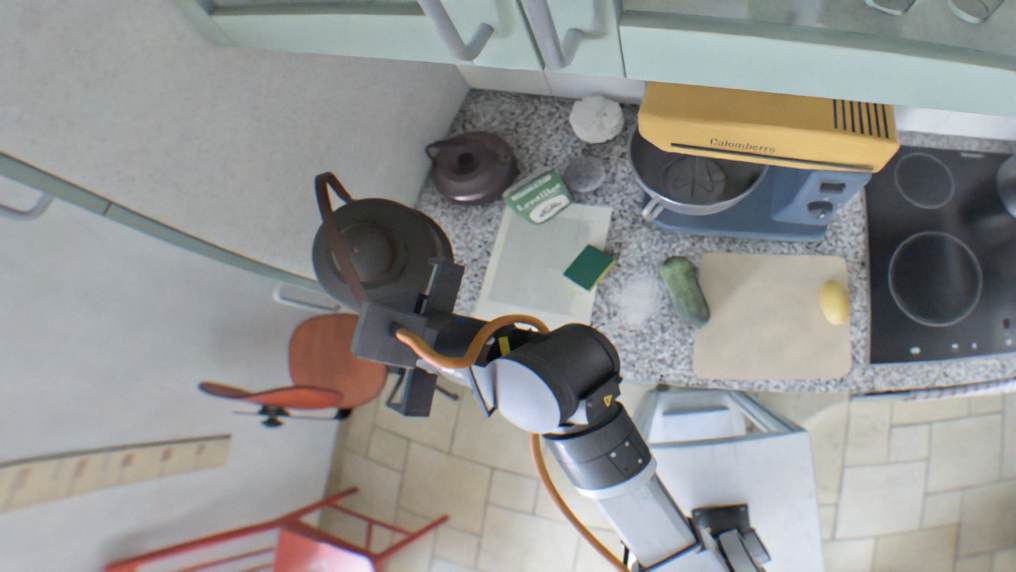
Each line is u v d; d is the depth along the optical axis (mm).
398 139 730
